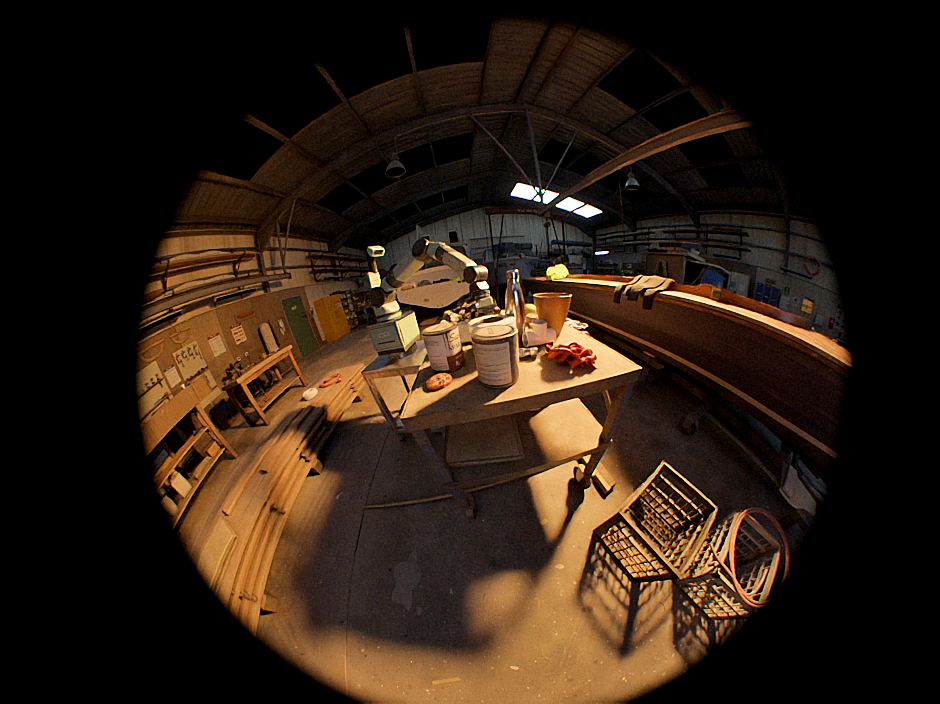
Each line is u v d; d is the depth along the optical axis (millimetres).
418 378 494
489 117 2027
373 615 229
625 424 1078
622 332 1249
